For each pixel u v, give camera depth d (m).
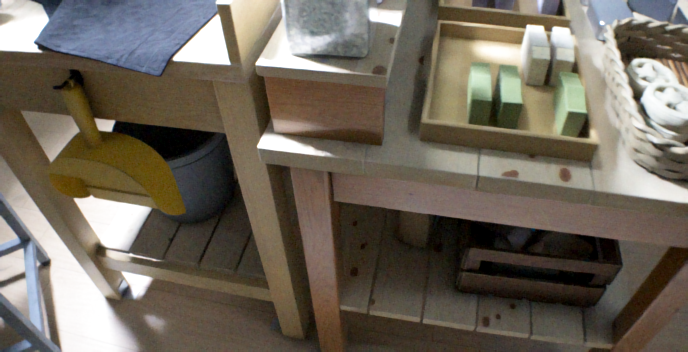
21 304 1.400
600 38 0.850
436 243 1.154
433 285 1.080
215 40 0.702
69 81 0.768
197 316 1.372
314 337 1.322
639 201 0.619
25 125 0.973
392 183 0.759
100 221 1.611
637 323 0.881
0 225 1.609
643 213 0.694
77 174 0.869
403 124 0.717
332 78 0.606
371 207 1.233
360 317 1.358
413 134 0.702
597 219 0.724
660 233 0.717
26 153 0.986
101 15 0.762
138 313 1.380
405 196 0.775
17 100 0.869
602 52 0.831
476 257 0.958
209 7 0.761
